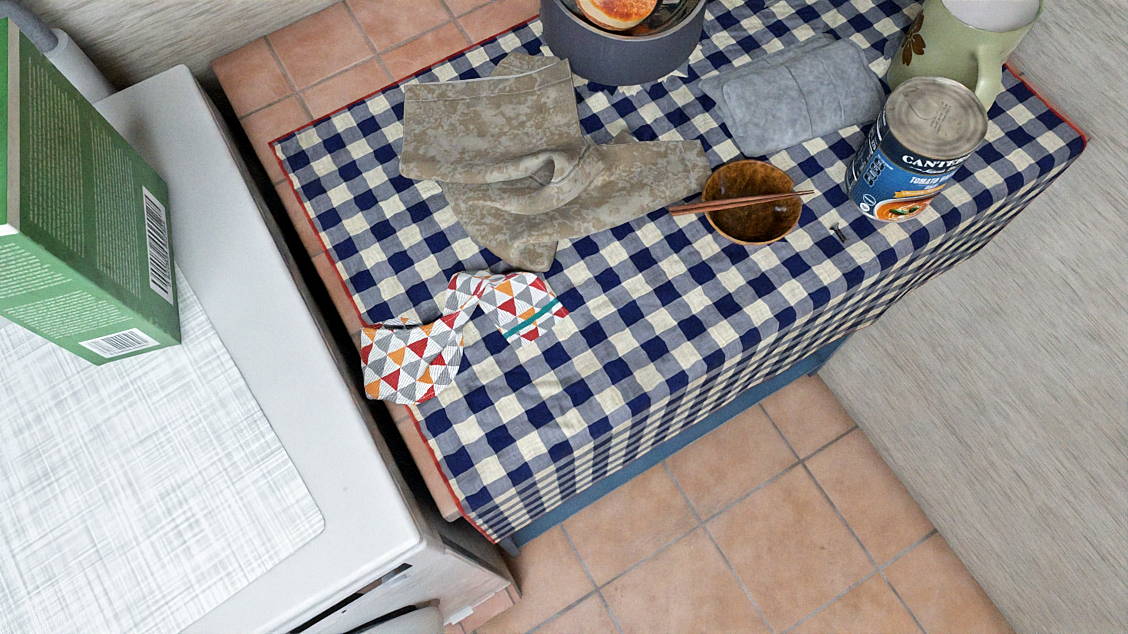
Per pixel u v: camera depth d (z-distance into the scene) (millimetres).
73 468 598
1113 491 1000
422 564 651
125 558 570
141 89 744
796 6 845
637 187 741
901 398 1362
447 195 754
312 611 577
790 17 840
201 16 800
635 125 791
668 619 1439
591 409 672
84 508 586
